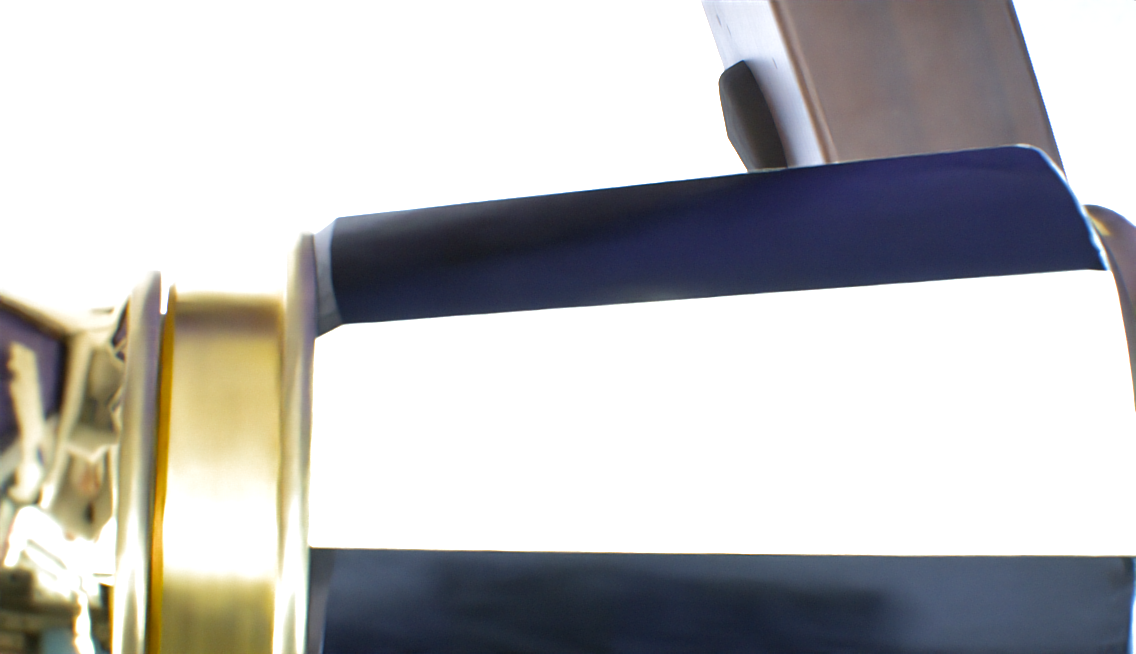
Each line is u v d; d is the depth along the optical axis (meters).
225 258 0.309
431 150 0.309
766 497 0.096
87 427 0.099
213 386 0.100
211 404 0.100
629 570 0.095
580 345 0.099
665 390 0.098
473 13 0.306
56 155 0.303
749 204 0.105
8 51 0.299
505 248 0.103
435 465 0.096
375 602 0.096
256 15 0.302
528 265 0.102
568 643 0.096
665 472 0.096
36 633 0.098
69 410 0.099
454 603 0.096
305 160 0.307
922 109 0.262
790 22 0.258
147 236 0.307
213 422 0.099
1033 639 0.096
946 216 0.104
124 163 0.304
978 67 0.262
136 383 0.099
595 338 0.099
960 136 0.264
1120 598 0.095
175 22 0.301
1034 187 0.106
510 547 0.095
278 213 0.308
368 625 0.096
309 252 0.104
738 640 0.096
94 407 0.099
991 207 0.104
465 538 0.096
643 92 0.311
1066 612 0.096
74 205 0.304
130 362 0.100
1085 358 0.098
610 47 0.309
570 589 0.096
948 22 0.260
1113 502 0.096
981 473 0.096
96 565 0.098
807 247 0.102
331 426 0.097
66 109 0.301
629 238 0.103
